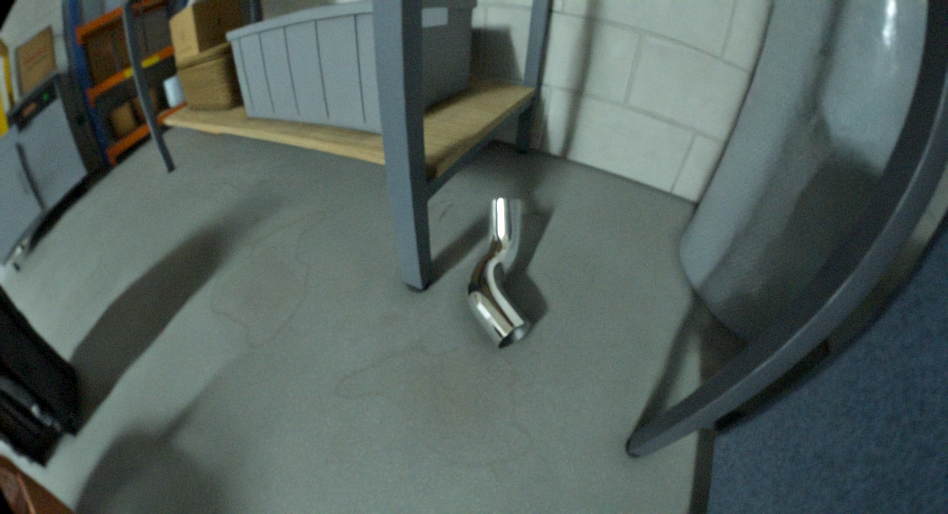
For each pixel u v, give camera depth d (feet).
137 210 2.299
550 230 2.345
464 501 1.079
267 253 1.986
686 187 2.822
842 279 0.373
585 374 1.537
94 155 3.175
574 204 2.620
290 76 1.649
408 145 1.189
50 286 1.257
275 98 1.838
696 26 1.828
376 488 1.078
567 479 1.157
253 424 1.170
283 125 1.892
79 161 2.244
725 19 1.653
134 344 1.265
